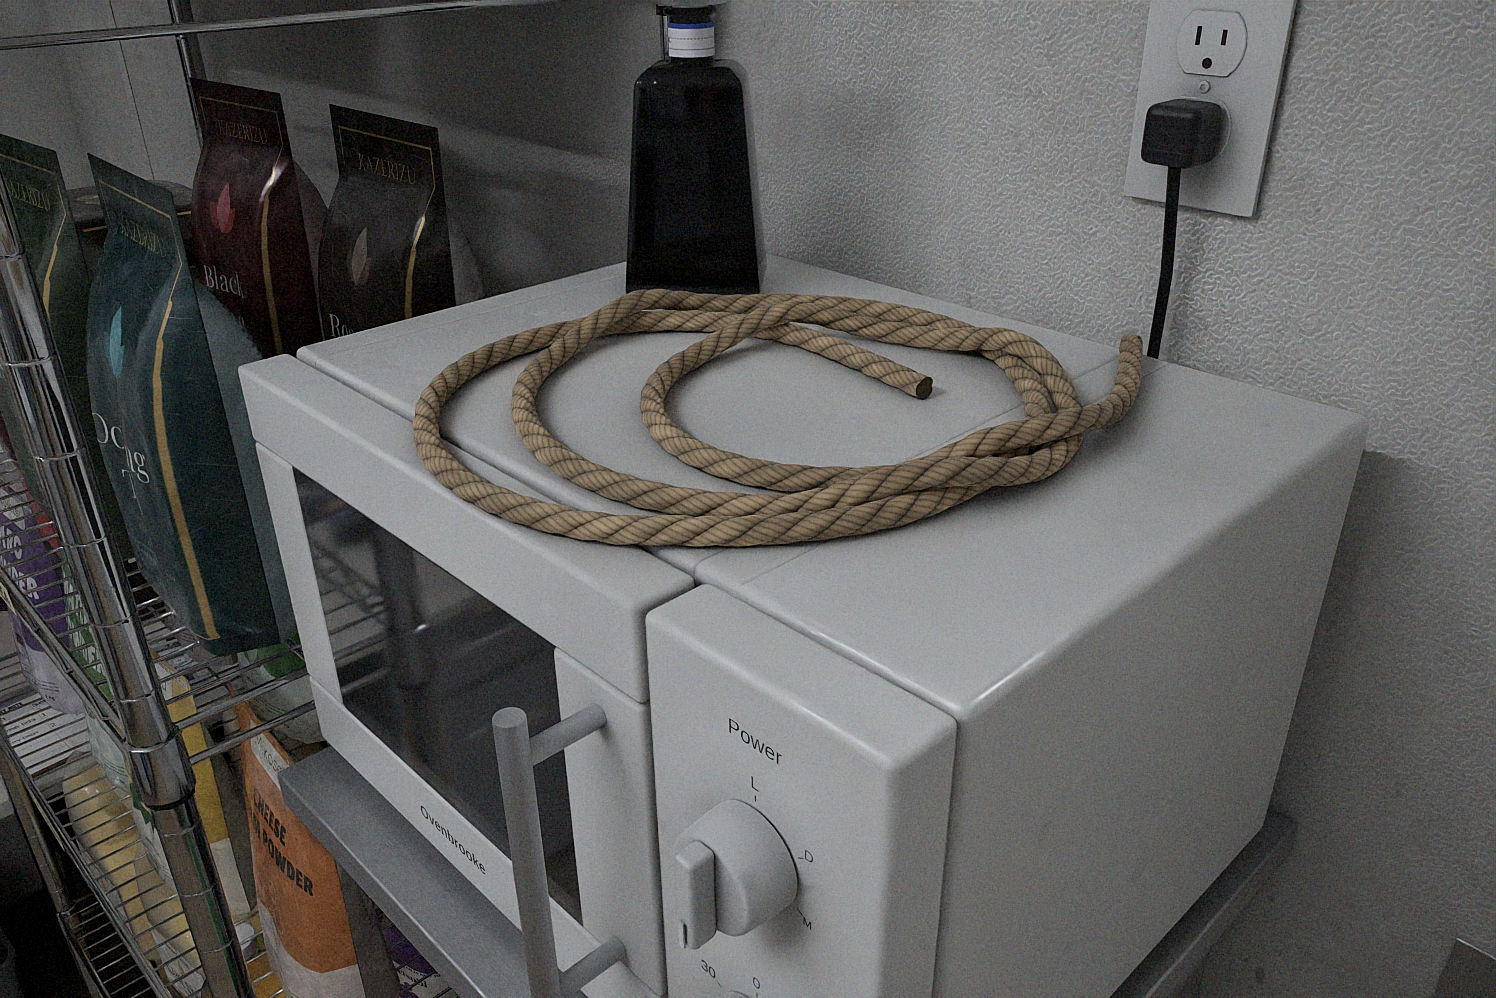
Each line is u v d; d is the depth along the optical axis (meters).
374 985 0.942
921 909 0.365
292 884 0.896
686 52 0.628
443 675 0.560
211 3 1.348
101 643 0.634
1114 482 0.468
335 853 0.674
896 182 0.721
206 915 0.733
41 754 1.626
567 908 0.533
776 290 0.696
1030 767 0.385
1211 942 0.612
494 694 0.524
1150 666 0.432
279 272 0.983
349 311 0.879
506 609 0.467
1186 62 0.560
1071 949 0.478
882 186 0.730
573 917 0.529
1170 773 0.491
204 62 1.419
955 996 0.407
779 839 0.374
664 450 0.500
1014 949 0.432
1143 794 0.476
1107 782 0.441
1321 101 0.531
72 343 0.782
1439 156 0.504
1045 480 0.470
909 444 0.502
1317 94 0.531
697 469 0.483
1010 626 0.378
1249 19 0.534
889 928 0.355
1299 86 0.535
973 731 0.347
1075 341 0.612
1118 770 0.445
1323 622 0.615
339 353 0.610
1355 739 0.625
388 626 0.592
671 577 0.411
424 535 0.501
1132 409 0.532
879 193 0.733
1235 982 0.741
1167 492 0.460
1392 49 0.503
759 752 0.369
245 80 1.352
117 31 0.546
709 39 0.629
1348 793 0.639
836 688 0.353
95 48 1.682
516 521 0.442
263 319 0.997
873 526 0.428
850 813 0.345
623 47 0.861
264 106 0.949
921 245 0.723
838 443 0.504
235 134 0.997
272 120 0.948
